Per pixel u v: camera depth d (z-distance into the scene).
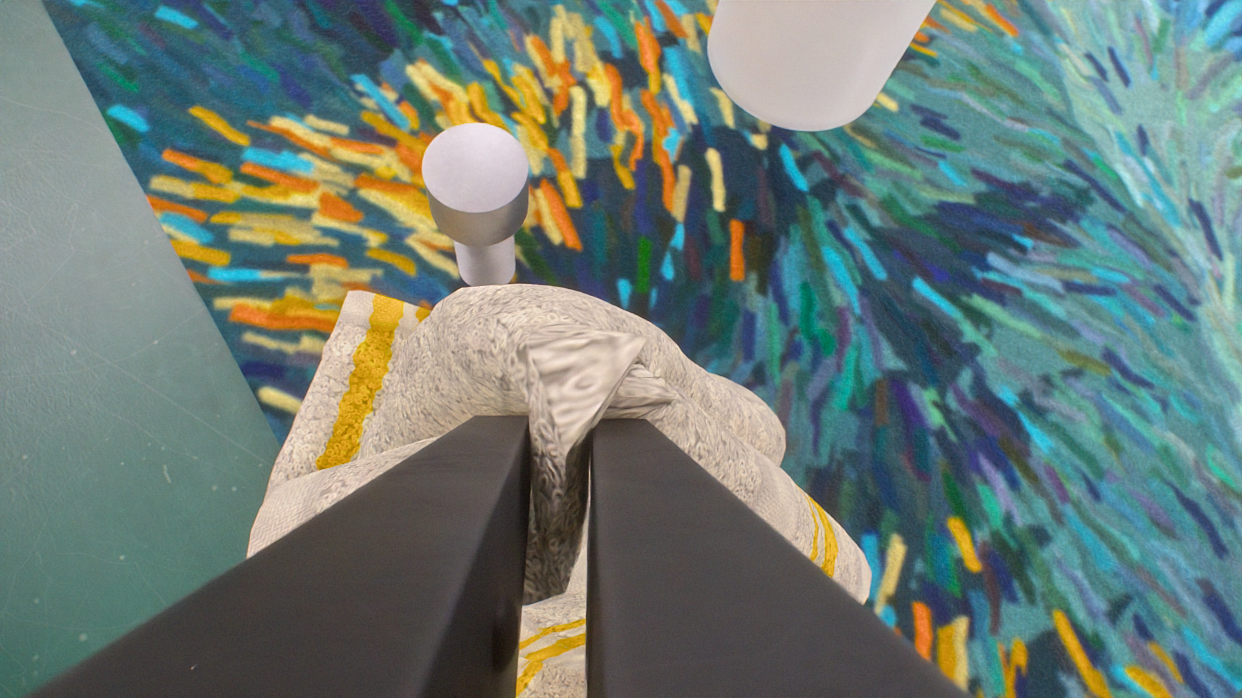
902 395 0.283
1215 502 0.279
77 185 0.288
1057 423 0.286
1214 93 0.349
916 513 0.269
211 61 0.307
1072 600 0.262
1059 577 0.264
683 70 0.326
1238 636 0.264
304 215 0.288
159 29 0.310
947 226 0.310
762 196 0.307
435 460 0.070
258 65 0.309
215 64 0.307
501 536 0.062
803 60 0.284
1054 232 0.315
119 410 0.261
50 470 0.252
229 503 0.254
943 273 0.303
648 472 0.068
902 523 0.267
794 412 0.278
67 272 0.276
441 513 0.054
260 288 0.277
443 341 0.119
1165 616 0.264
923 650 0.253
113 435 0.258
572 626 0.177
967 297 0.300
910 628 0.256
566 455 0.078
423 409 0.142
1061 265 0.309
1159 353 0.300
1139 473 0.281
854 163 0.317
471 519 0.053
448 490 0.060
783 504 0.142
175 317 0.274
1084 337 0.298
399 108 0.307
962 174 0.320
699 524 0.053
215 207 0.286
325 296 0.278
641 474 0.067
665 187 0.305
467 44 0.321
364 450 0.176
